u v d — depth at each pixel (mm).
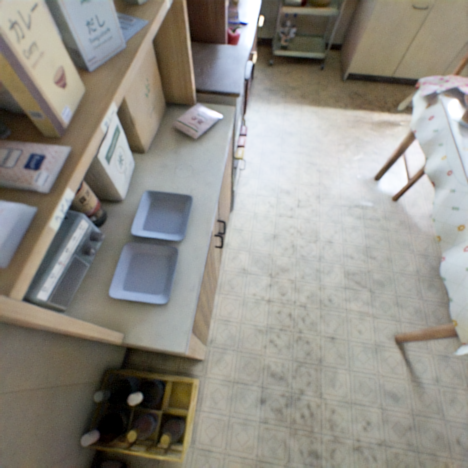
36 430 754
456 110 1199
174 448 1208
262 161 1984
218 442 1218
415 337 1260
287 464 1182
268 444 1214
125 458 1192
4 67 308
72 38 430
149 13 569
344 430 1237
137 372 1211
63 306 622
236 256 1636
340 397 1297
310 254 1642
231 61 1059
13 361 637
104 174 679
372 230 1717
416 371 1348
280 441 1219
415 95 1426
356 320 1462
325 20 2435
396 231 1714
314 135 2106
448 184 1107
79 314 646
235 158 1329
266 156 2007
